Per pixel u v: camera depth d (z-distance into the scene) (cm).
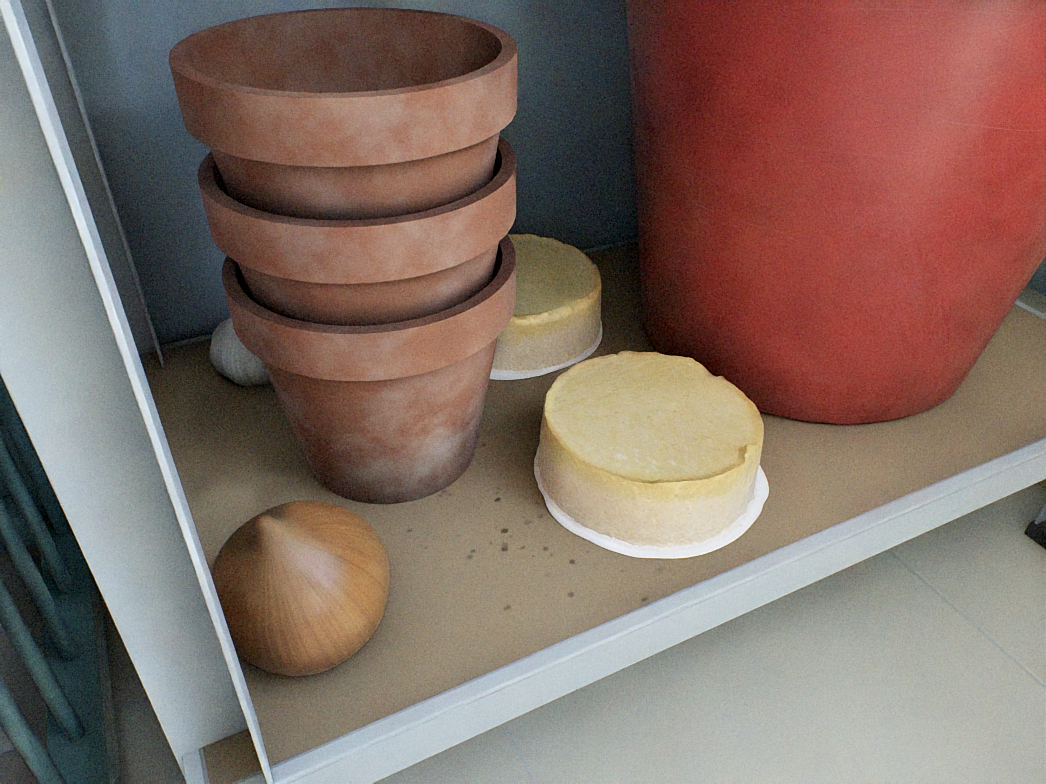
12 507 52.1
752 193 38.4
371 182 29.3
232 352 46.3
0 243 18.2
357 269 30.5
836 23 31.8
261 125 27.5
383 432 36.7
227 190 33.1
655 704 47.6
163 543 24.6
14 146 17.3
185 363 50.2
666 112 40.2
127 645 26.1
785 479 42.5
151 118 45.7
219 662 28.4
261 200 30.6
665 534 38.0
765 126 36.0
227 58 34.1
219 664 28.5
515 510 40.5
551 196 60.7
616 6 54.7
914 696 48.3
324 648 30.4
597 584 36.8
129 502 23.3
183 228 49.8
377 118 27.4
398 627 34.8
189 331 53.5
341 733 30.9
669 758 45.0
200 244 50.8
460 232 31.4
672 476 37.0
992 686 48.9
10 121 17.0
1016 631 52.1
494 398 47.8
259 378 46.8
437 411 37.0
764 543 38.9
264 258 30.9
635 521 37.7
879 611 53.2
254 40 35.1
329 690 32.4
